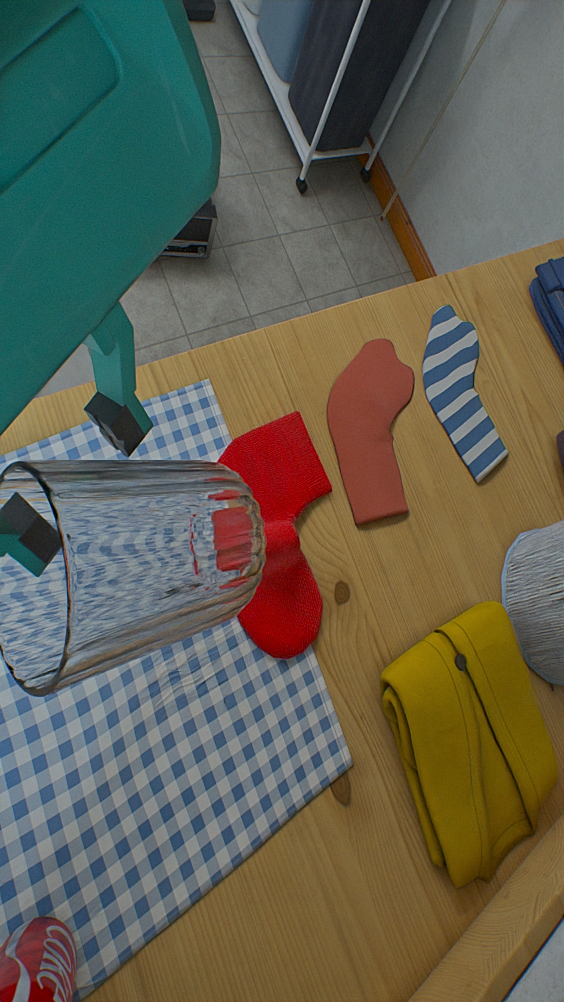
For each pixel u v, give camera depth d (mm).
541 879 501
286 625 509
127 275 152
